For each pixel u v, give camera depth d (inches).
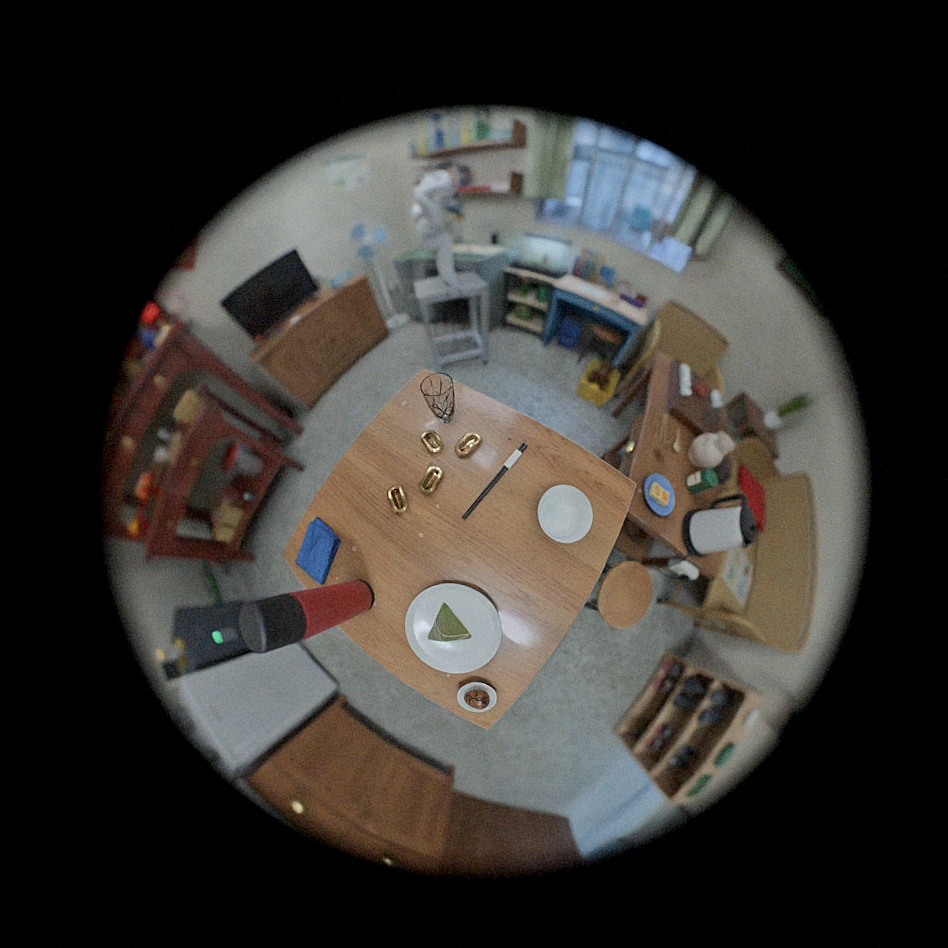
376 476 17.74
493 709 11.86
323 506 16.99
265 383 43.28
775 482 25.00
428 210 16.47
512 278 50.30
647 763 14.67
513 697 12.20
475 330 56.56
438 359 51.94
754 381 27.74
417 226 20.12
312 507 16.97
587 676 34.07
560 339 58.47
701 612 24.35
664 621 36.42
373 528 16.39
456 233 42.00
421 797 14.66
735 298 17.06
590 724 29.43
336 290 37.66
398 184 23.18
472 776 24.90
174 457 14.08
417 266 42.12
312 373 48.60
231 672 13.81
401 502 17.01
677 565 20.95
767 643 12.83
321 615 8.47
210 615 19.53
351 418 54.21
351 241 33.02
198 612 16.93
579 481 17.31
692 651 31.57
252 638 4.58
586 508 14.86
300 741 13.83
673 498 21.01
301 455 51.32
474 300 45.62
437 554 15.79
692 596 37.47
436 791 17.24
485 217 33.67
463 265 37.89
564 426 51.77
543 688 33.83
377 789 12.87
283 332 32.46
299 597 7.84
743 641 19.59
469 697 11.27
